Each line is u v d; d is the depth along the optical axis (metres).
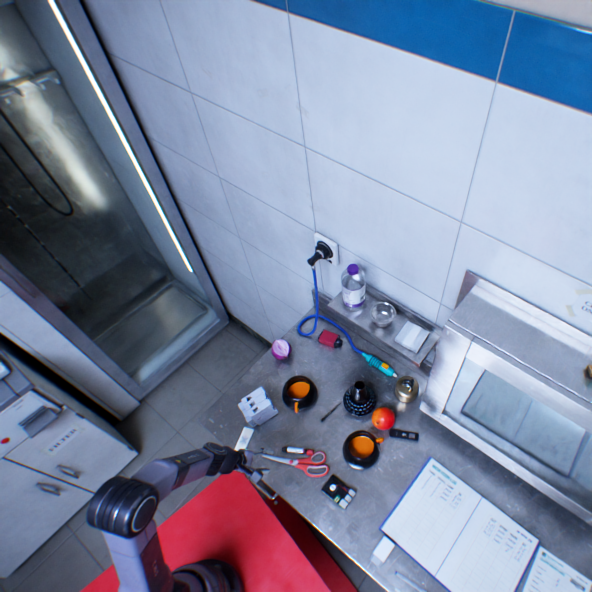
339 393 1.418
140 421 2.234
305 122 0.982
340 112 0.892
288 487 1.236
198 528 1.258
